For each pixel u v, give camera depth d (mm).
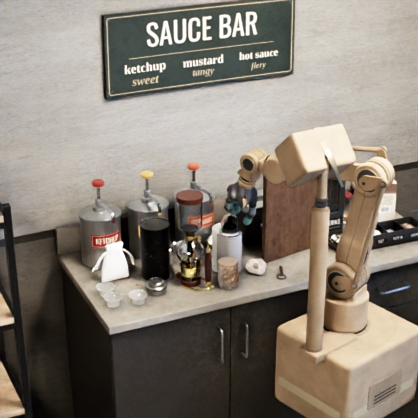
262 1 3559
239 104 3703
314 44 3742
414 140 4134
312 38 3728
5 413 3312
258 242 3667
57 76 3351
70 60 3349
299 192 3520
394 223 3744
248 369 3493
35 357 3746
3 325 3182
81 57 3362
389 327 3234
